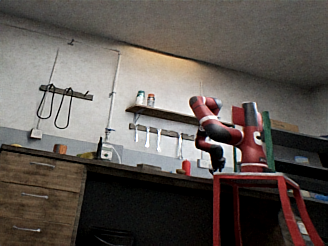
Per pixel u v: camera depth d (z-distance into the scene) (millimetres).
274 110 3121
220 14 2394
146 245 2222
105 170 1781
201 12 2408
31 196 1595
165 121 2727
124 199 2332
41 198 1603
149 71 2926
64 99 2574
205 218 2425
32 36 2769
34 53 2697
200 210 2444
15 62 2611
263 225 2083
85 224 2184
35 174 1648
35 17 2802
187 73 3033
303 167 2463
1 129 2330
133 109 2592
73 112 2542
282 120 3090
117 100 2699
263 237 2065
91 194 2287
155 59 3009
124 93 2749
